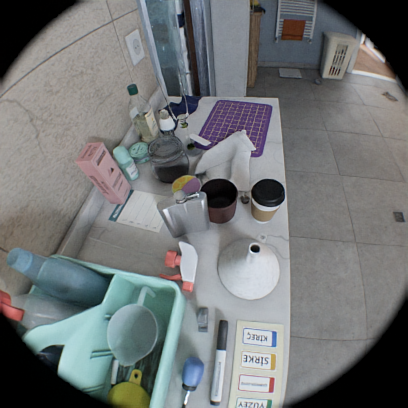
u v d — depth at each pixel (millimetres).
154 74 785
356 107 2107
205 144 628
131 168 552
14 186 314
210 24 1673
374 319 949
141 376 305
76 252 456
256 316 352
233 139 611
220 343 319
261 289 362
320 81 2447
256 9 1869
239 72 2033
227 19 1645
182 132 695
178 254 438
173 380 303
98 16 434
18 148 313
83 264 345
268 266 370
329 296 1071
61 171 415
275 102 752
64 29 349
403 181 1459
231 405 270
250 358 311
